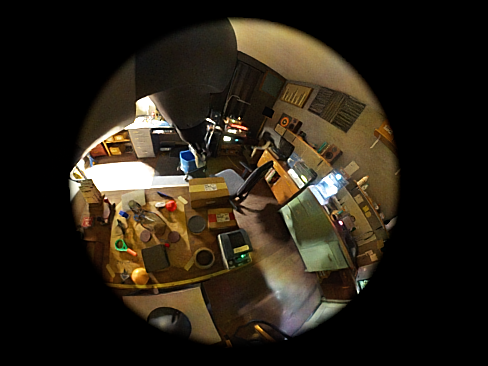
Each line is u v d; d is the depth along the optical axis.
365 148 0.720
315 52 0.400
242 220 1.531
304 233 1.261
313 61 0.564
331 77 0.633
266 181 2.418
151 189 0.539
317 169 1.496
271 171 2.119
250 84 1.603
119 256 0.237
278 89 1.797
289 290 0.900
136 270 0.216
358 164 0.850
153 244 0.358
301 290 0.903
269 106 2.210
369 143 0.652
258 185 2.218
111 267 0.181
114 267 0.190
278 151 2.039
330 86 0.843
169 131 1.461
